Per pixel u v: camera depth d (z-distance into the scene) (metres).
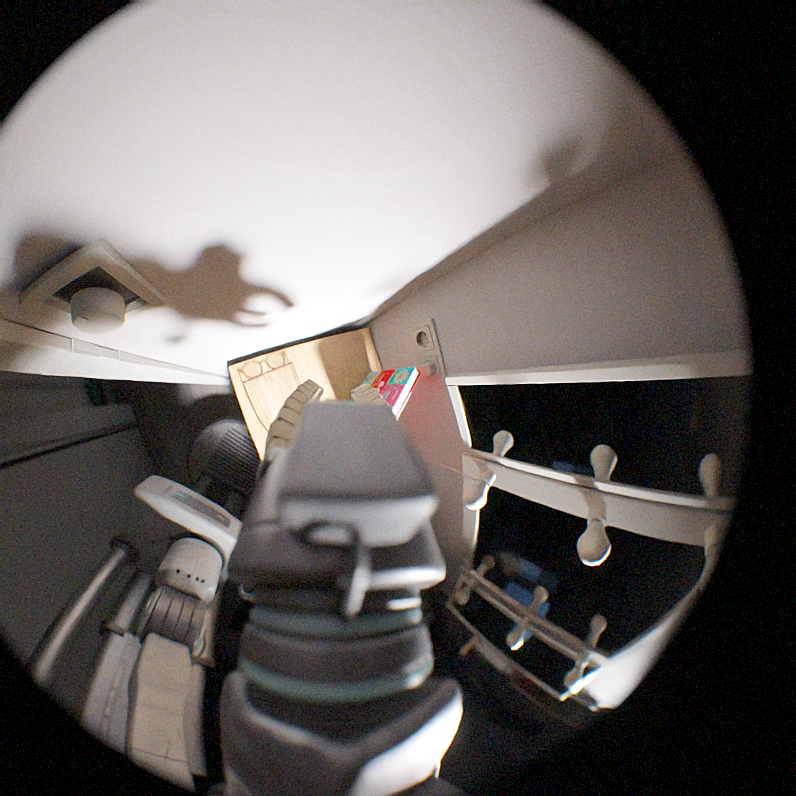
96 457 0.382
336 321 0.428
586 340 0.102
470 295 0.242
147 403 0.781
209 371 0.433
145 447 0.746
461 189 0.083
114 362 0.117
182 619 0.094
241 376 0.400
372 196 0.090
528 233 0.123
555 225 0.088
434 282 0.297
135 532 0.188
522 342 0.186
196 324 0.176
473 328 0.258
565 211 0.069
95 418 0.436
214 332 0.222
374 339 0.558
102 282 0.053
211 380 0.495
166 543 0.217
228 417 0.865
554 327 0.138
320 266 0.168
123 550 0.153
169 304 0.117
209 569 0.205
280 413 0.100
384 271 0.220
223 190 0.055
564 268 0.101
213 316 0.179
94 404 0.494
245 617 0.852
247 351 0.402
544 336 0.154
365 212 0.105
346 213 0.102
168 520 0.229
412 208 0.105
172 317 0.137
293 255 0.135
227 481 0.771
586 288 0.085
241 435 0.817
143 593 0.131
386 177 0.074
